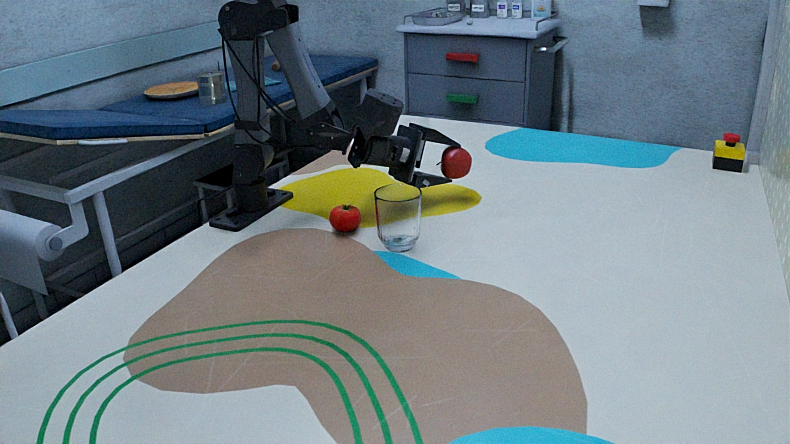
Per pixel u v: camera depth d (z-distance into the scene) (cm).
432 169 140.0
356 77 285.8
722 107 238.3
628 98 254.6
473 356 77.0
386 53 296.7
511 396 69.9
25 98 196.0
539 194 124.9
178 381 73.5
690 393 68.5
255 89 107.8
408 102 249.4
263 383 73.1
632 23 241.4
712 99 238.9
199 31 266.7
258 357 77.8
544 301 88.1
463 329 82.5
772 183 115.8
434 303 88.6
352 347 79.5
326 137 108.8
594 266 97.0
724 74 232.9
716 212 114.8
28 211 206.2
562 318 84.0
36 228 153.1
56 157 213.4
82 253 231.3
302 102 107.0
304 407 69.1
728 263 96.3
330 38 306.9
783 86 116.9
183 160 274.6
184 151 193.0
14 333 154.2
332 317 86.0
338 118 112.1
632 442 62.2
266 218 117.6
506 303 88.0
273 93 229.2
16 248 156.0
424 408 68.5
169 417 67.6
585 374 72.8
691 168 137.5
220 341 81.1
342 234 110.2
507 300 88.7
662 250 101.2
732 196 121.9
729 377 70.6
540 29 220.3
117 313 87.7
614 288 90.7
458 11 258.0
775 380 69.4
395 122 108.1
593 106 262.8
